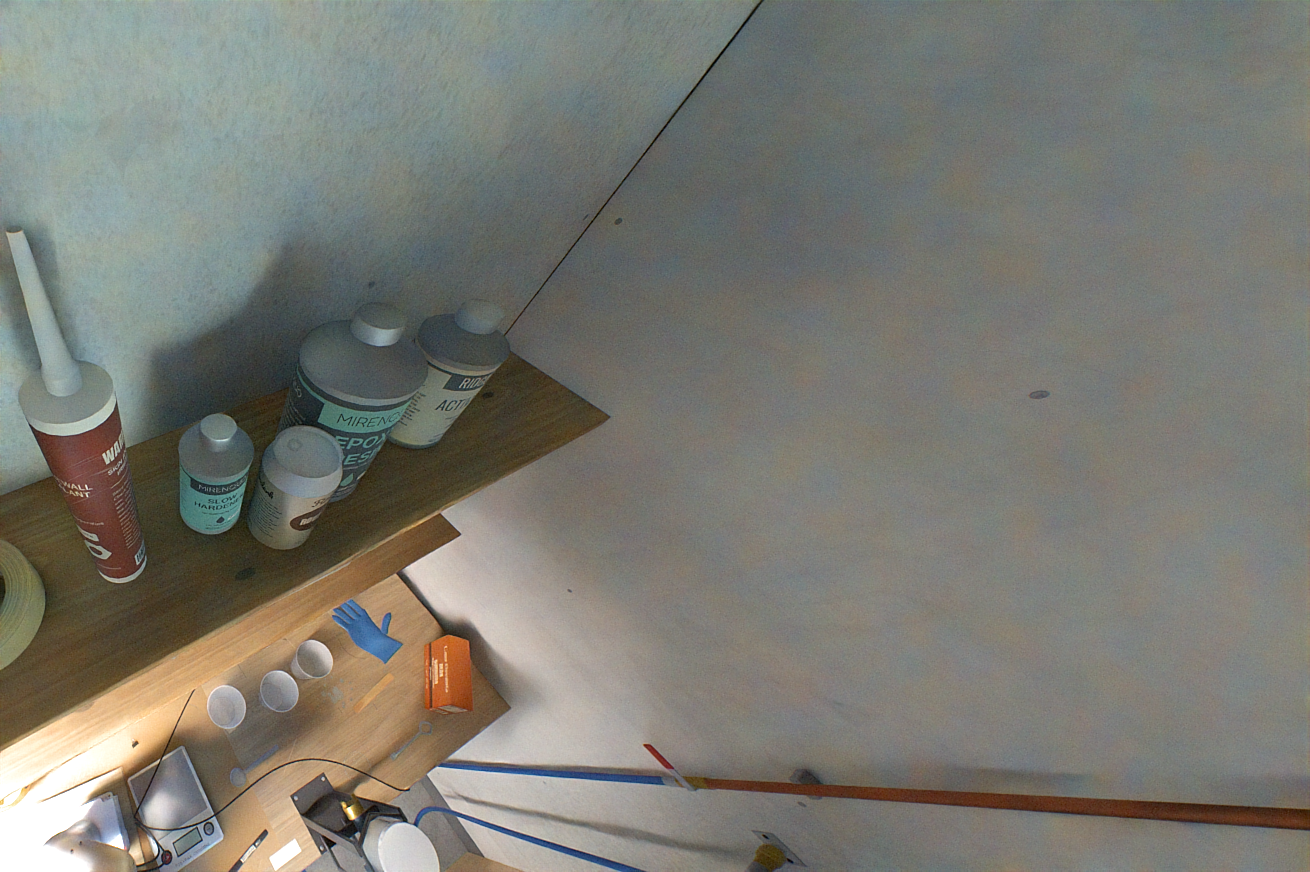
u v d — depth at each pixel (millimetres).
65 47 208
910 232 390
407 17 271
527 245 550
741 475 549
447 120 345
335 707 1018
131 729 987
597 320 618
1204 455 324
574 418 500
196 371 434
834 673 544
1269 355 296
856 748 553
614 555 721
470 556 1001
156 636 349
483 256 521
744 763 672
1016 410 379
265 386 514
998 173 349
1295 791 341
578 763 958
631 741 825
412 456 464
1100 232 325
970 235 368
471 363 370
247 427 487
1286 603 319
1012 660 429
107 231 285
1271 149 276
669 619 686
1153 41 291
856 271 422
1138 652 374
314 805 905
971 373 391
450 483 443
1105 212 322
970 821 493
